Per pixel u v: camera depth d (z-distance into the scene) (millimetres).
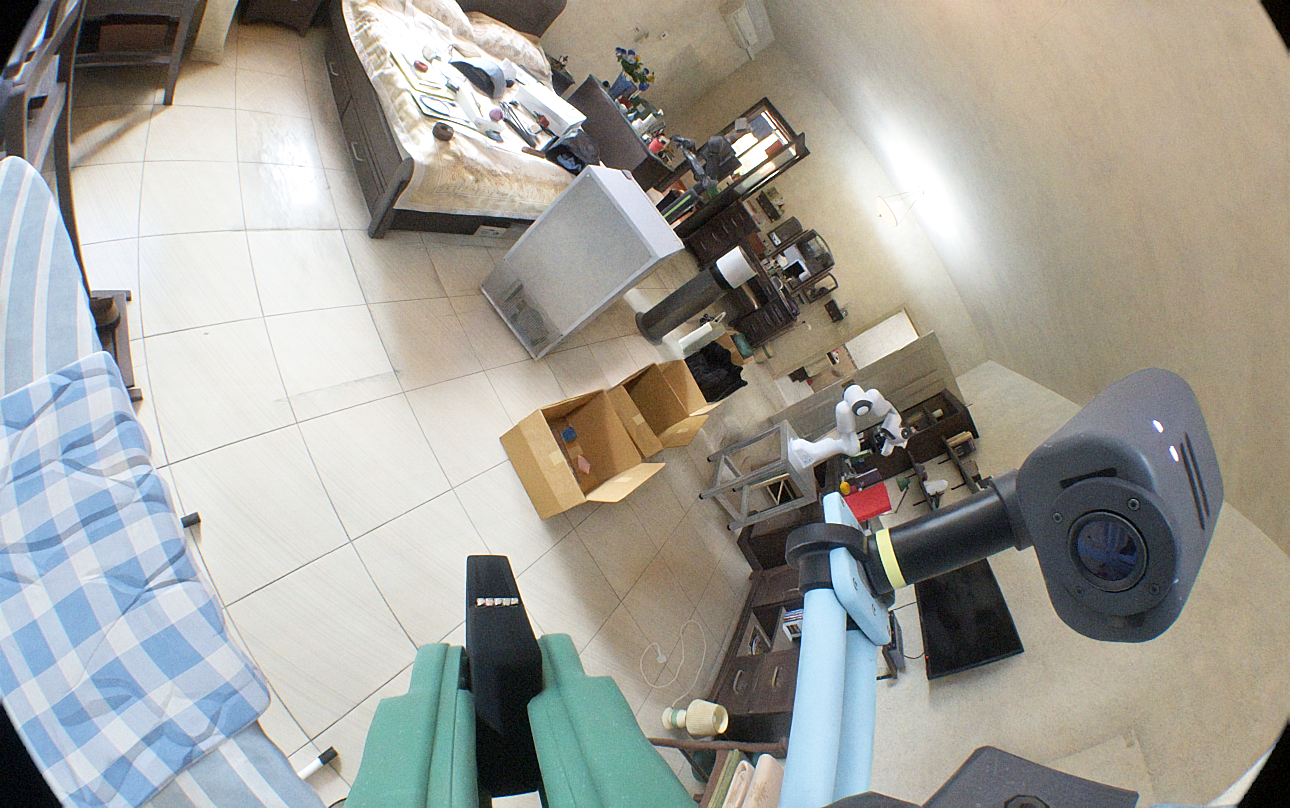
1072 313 1776
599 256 1550
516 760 53
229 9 731
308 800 147
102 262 490
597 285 1610
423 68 1370
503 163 1590
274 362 933
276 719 526
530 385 1813
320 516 880
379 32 1268
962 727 1002
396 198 1299
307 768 498
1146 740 368
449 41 1749
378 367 1237
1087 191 1124
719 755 1040
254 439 807
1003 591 1460
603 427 1785
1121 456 55
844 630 126
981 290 3276
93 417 136
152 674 109
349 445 1042
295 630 684
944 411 3558
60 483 96
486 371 1639
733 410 3688
